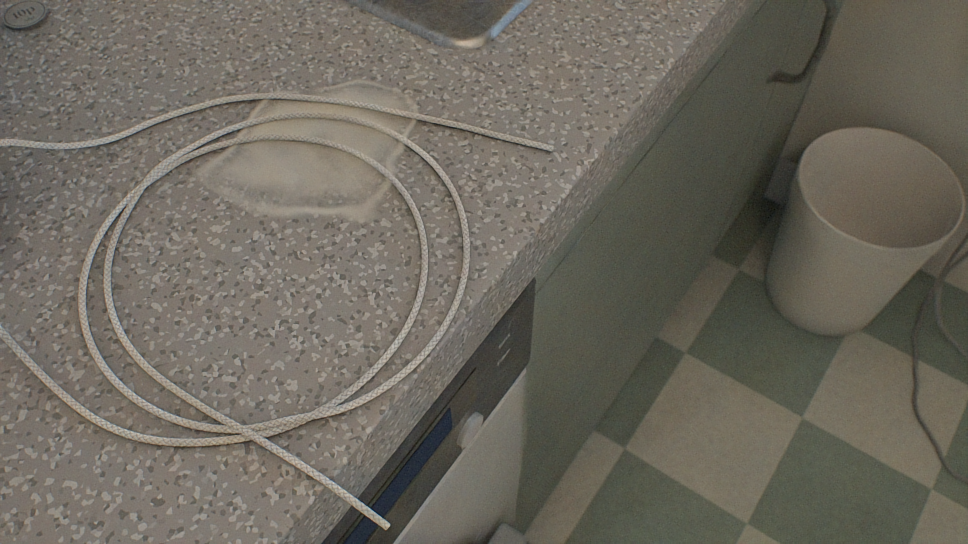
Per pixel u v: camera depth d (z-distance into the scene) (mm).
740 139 1021
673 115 680
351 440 332
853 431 1305
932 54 1201
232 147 421
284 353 354
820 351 1385
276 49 463
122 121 432
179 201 402
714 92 769
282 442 332
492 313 394
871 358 1377
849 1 1220
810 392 1343
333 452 329
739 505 1240
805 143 1441
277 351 355
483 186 405
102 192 406
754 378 1358
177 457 329
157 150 421
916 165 1301
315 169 413
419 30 467
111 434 334
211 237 389
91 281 376
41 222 395
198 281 376
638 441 1299
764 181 1516
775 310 1431
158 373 347
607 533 1219
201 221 395
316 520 331
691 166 843
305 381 347
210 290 373
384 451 359
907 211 1349
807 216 1228
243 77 450
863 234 1445
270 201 401
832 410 1325
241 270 379
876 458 1279
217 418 333
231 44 465
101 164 416
